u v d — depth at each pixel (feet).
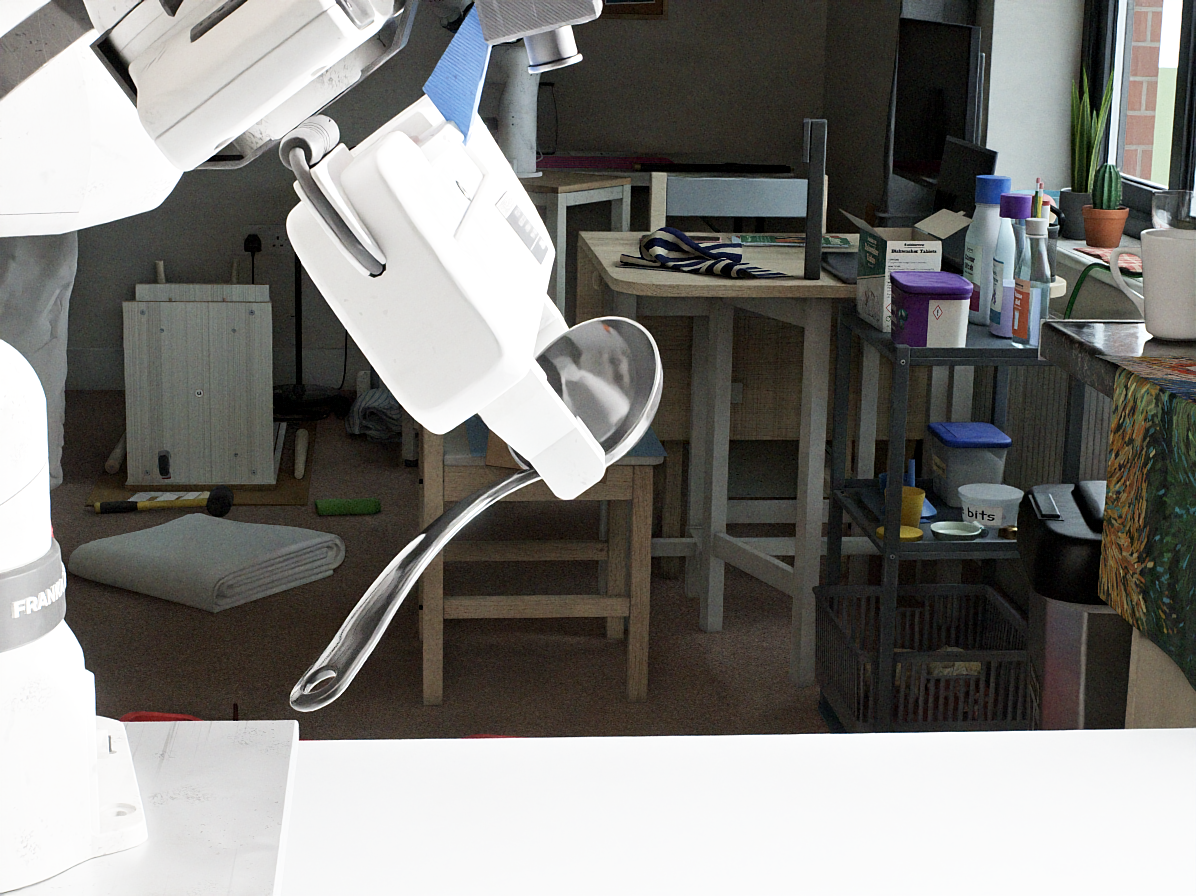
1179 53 13.550
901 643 13.582
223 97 1.900
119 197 3.064
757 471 17.787
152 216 20.525
